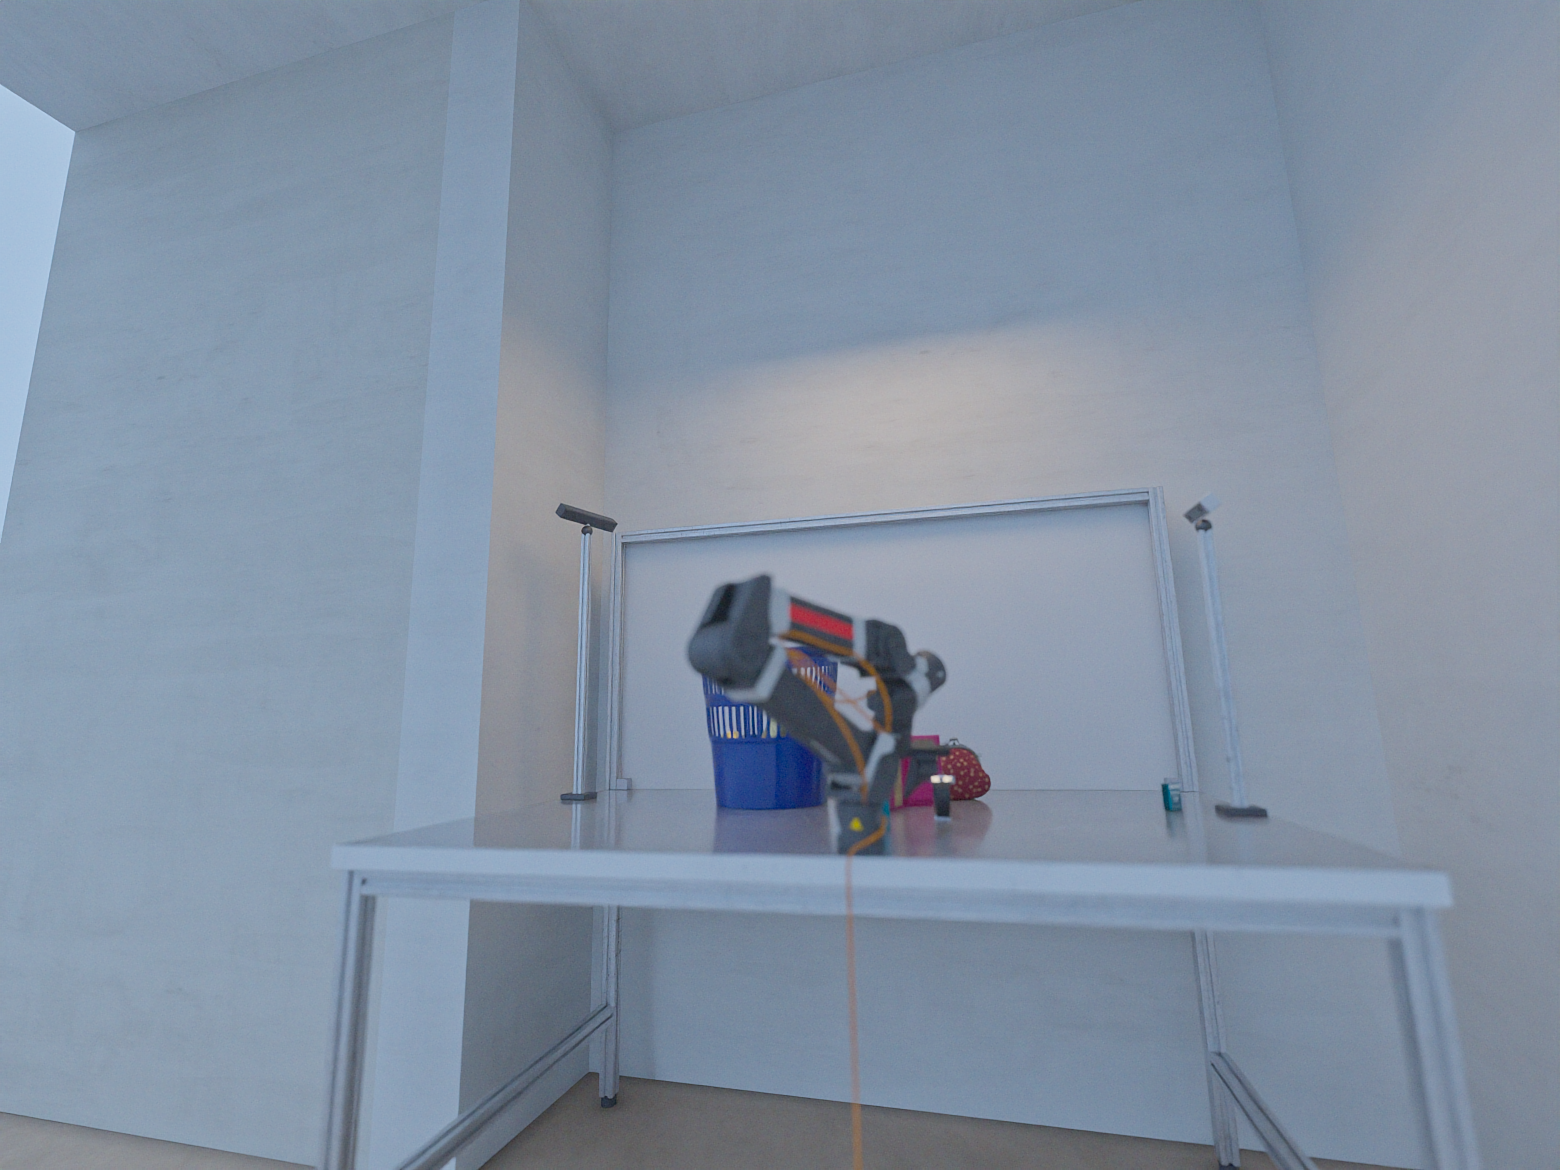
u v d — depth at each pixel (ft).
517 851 3.258
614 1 6.441
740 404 6.902
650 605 6.416
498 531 5.530
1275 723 5.295
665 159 7.632
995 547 5.797
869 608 5.951
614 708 6.221
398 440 5.822
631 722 6.267
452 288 5.946
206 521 6.232
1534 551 3.573
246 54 6.877
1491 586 3.893
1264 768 5.265
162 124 7.345
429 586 5.497
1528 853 3.761
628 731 6.259
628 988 6.226
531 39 6.445
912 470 6.344
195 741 5.845
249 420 6.303
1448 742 4.358
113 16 6.488
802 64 7.096
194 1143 5.208
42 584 6.645
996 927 5.552
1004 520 5.817
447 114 6.302
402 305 6.059
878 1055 5.617
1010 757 5.499
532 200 6.284
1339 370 5.323
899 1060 5.572
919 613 5.848
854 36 6.816
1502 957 4.016
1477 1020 4.272
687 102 7.506
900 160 6.896
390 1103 4.859
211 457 6.348
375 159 6.443
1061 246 6.334
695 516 6.826
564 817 4.359
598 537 6.973
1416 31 4.182
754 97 7.461
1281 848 2.936
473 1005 4.926
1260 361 5.744
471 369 5.748
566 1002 5.953
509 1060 5.237
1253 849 2.926
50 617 6.542
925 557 5.915
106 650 6.285
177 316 6.785
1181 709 5.214
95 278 7.206
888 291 6.697
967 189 6.662
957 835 3.415
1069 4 6.549
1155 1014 5.184
